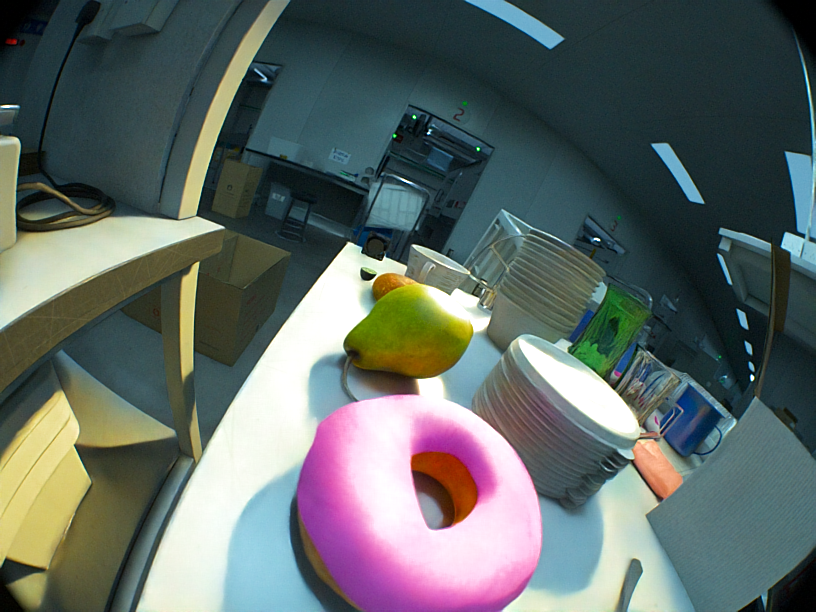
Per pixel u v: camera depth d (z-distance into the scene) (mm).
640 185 2978
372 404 105
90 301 106
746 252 307
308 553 57
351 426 86
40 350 60
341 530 52
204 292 781
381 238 459
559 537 101
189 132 197
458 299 460
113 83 123
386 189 2180
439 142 6090
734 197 1342
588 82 1735
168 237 199
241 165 2259
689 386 283
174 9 97
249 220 2659
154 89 151
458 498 96
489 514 74
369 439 82
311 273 2112
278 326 1312
